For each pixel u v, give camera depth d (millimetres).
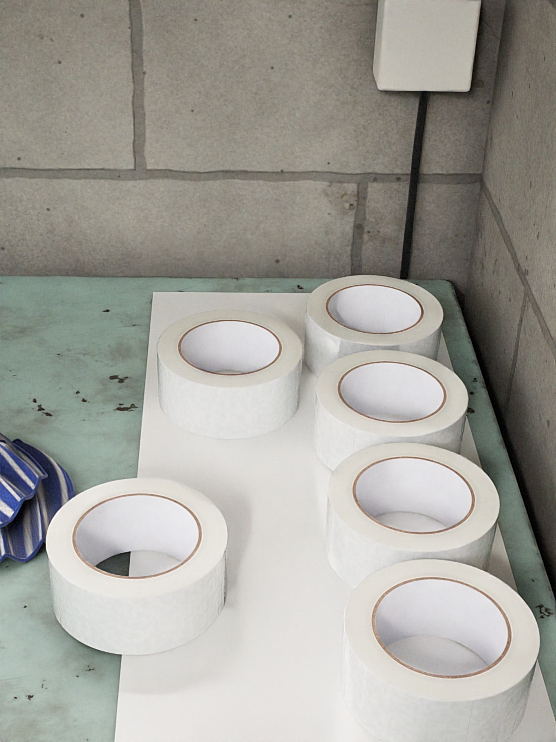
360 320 1058
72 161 1107
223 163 1114
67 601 742
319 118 1093
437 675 677
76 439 930
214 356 1000
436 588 745
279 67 1066
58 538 761
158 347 947
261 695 723
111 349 1037
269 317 990
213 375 918
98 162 1109
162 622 735
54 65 1057
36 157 1103
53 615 776
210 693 723
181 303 1099
